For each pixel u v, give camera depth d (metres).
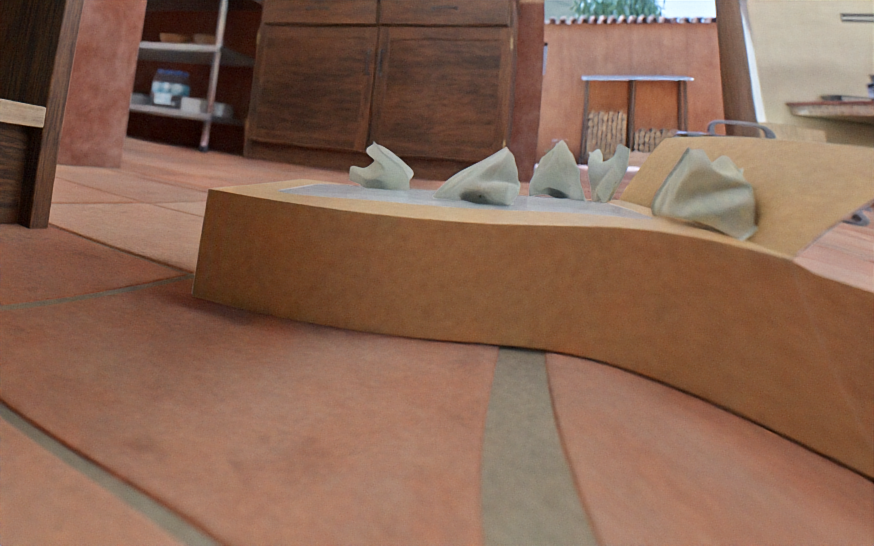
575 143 8.799
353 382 0.231
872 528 0.179
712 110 7.363
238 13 3.616
